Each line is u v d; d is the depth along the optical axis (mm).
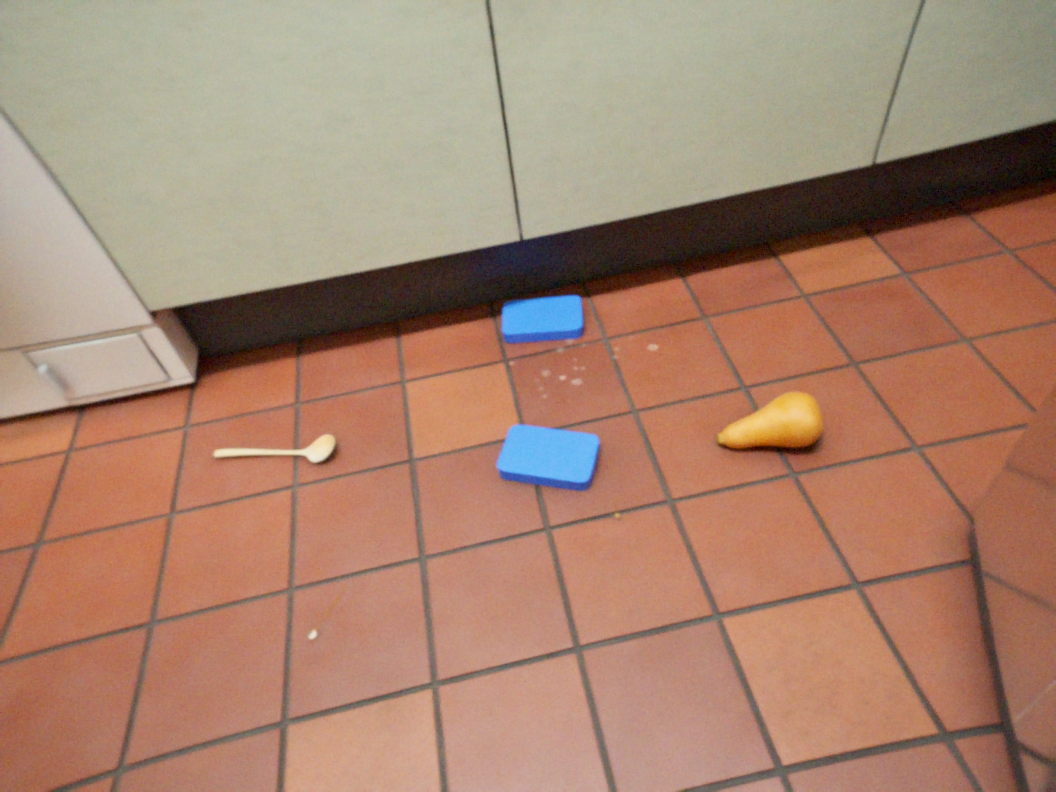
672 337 1085
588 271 1174
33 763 773
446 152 912
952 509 852
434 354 1111
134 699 801
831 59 929
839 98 969
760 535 852
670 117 938
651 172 988
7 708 814
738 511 876
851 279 1129
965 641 754
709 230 1165
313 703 775
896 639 760
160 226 912
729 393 1001
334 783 722
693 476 916
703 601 805
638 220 1124
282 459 1002
